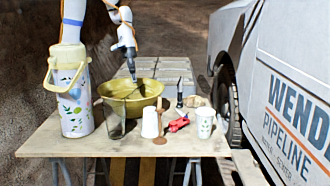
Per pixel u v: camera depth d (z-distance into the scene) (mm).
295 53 950
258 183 1301
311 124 849
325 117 776
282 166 1057
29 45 1952
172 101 1325
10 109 1583
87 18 3566
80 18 1070
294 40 957
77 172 1852
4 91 1559
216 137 983
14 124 1566
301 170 912
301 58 909
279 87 1080
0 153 1399
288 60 1003
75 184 1759
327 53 766
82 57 901
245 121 1586
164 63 2909
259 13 1312
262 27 1261
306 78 868
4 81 1576
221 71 2134
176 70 2618
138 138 977
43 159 1646
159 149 906
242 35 1591
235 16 1741
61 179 1686
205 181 1885
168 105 1276
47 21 2295
